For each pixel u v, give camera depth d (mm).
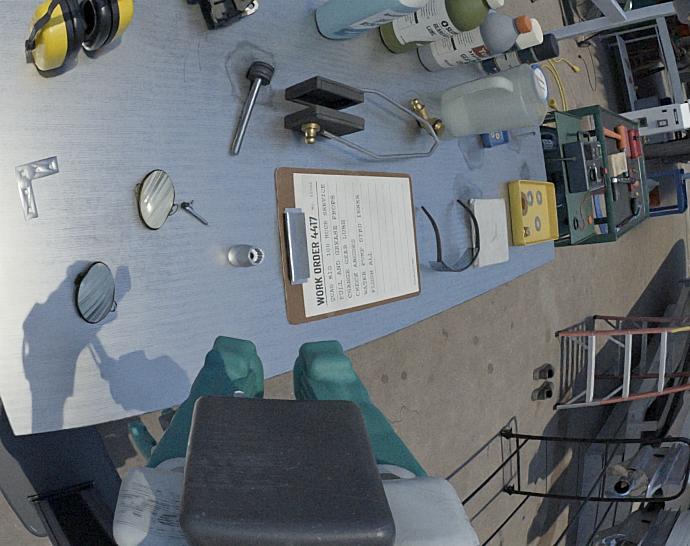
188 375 539
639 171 2565
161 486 71
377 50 929
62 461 706
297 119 711
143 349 498
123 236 505
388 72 946
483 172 1185
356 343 781
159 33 571
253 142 680
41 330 394
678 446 2619
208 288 589
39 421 354
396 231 893
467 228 1094
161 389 503
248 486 58
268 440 69
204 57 627
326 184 775
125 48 529
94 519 598
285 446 69
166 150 568
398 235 896
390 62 956
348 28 788
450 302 1006
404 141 956
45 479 641
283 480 60
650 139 7410
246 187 661
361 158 854
